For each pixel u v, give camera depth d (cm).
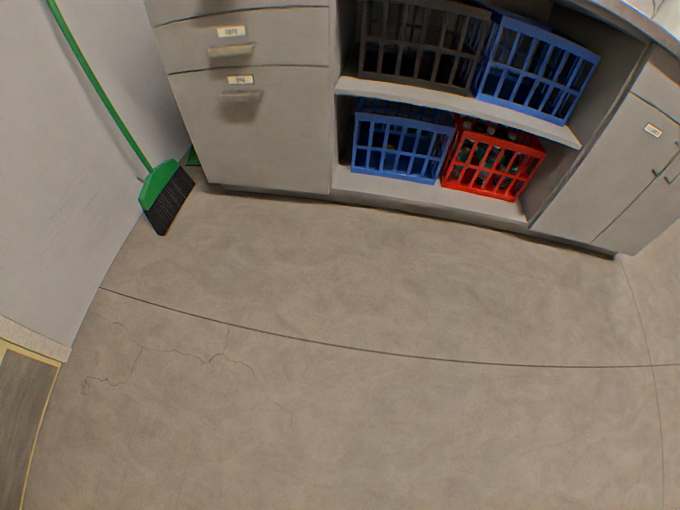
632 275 89.8
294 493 55.7
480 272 91.5
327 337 79.5
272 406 68.4
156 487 53.0
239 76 62.4
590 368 69.3
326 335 79.9
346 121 111.1
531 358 73.6
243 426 65.0
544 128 61.4
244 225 102.4
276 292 87.4
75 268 74.6
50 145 55.9
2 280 46.3
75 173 68.3
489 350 76.1
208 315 82.5
